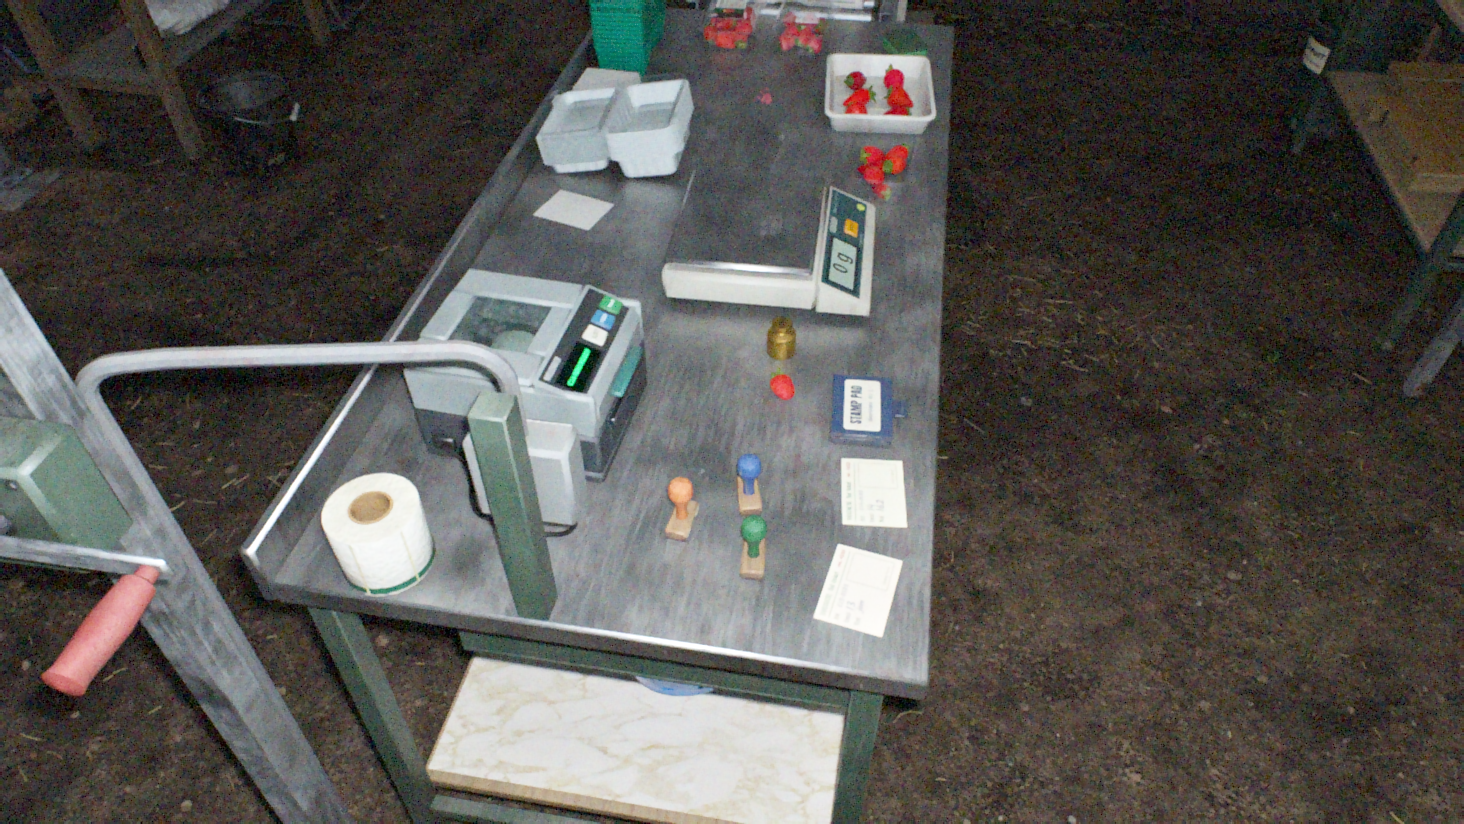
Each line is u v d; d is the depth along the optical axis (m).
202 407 2.564
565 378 1.121
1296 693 1.958
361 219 3.198
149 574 0.776
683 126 1.705
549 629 1.062
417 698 1.956
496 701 1.649
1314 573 2.168
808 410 1.296
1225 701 1.945
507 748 1.589
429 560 1.103
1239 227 3.136
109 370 0.858
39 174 3.383
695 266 1.405
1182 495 2.331
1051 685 1.971
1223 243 3.073
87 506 0.841
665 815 1.511
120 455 0.923
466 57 4.063
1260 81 3.852
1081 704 1.941
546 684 1.671
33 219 3.187
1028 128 3.608
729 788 1.539
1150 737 1.892
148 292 2.918
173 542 1.010
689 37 2.137
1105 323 2.792
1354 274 2.949
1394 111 2.891
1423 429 2.482
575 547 1.134
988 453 2.432
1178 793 1.813
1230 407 2.546
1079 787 1.819
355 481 1.086
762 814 1.510
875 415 1.260
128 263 3.023
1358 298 2.866
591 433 1.136
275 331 2.786
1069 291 2.901
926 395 1.316
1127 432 2.481
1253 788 1.820
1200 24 4.246
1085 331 2.768
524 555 0.985
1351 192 3.274
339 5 4.441
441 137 3.585
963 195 3.282
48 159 3.469
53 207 3.232
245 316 2.835
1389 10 3.430
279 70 3.971
